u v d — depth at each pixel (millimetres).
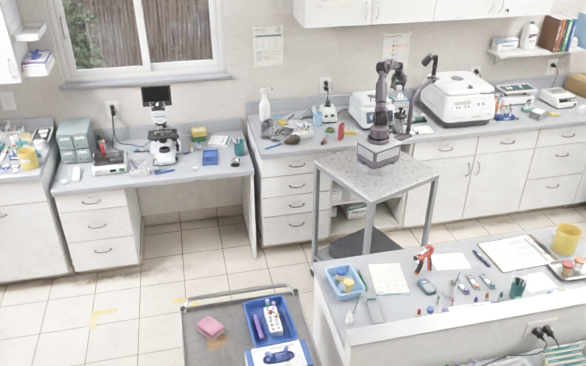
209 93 3759
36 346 3147
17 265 3422
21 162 3108
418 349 1849
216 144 3686
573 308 1937
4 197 3162
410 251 2524
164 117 3366
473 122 3716
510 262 2452
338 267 2322
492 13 3593
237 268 3771
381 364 1844
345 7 3336
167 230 4156
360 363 1814
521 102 4082
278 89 3865
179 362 3052
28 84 3444
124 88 3602
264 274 3717
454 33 3961
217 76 3678
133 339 3198
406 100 4019
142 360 3063
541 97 4156
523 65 4249
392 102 4037
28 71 3136
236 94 3810
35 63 3130
